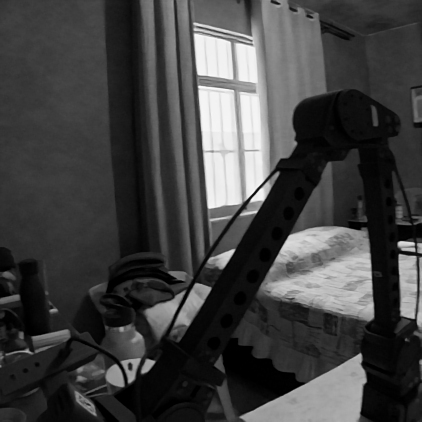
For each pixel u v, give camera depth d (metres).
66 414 0.280
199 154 2.470
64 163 1.956
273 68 2.806
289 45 2.930
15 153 1.780
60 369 0.352
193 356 0.350
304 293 1.782
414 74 3.691
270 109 2.833
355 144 0.403
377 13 3.378
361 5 3.202
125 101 2.175
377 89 4.077
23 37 1.751
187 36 2.267
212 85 2.692
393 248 0.513
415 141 3.811
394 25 3.687
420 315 1.392
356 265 2.226
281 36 2.921
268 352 1.915
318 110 0.419
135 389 0.301
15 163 1.783
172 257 2.343
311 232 2.717
